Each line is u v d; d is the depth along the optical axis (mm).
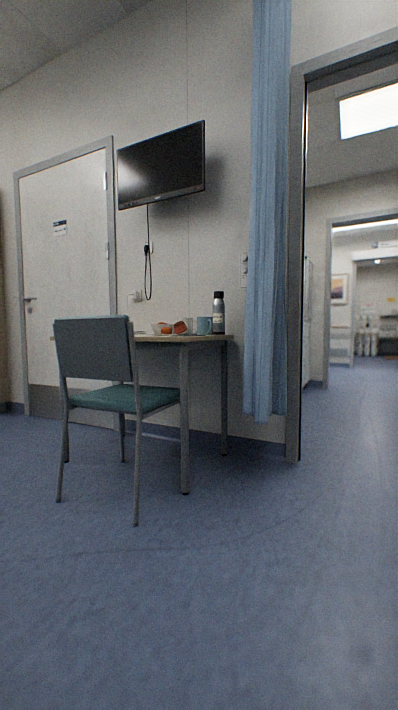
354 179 3726
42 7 2027
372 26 1478
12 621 815
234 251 1862
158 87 2018
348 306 6119
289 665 703
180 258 2031
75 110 2352
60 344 1330
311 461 1794
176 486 1517
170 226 2049
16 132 2670
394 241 5700
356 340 9244
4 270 2875
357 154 3225
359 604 858
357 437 2189
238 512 1296
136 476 1215
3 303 2895
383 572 970
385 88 2335
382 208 3618
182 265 2028
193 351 2035
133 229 2185
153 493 1453
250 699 639
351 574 963
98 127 2264
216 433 1998
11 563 1019
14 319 2857
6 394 2943
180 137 1783
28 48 2319
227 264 1888
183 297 2041
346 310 6139
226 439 1875
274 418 1822
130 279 2227
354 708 622
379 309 8923
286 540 1121
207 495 1432
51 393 2679
